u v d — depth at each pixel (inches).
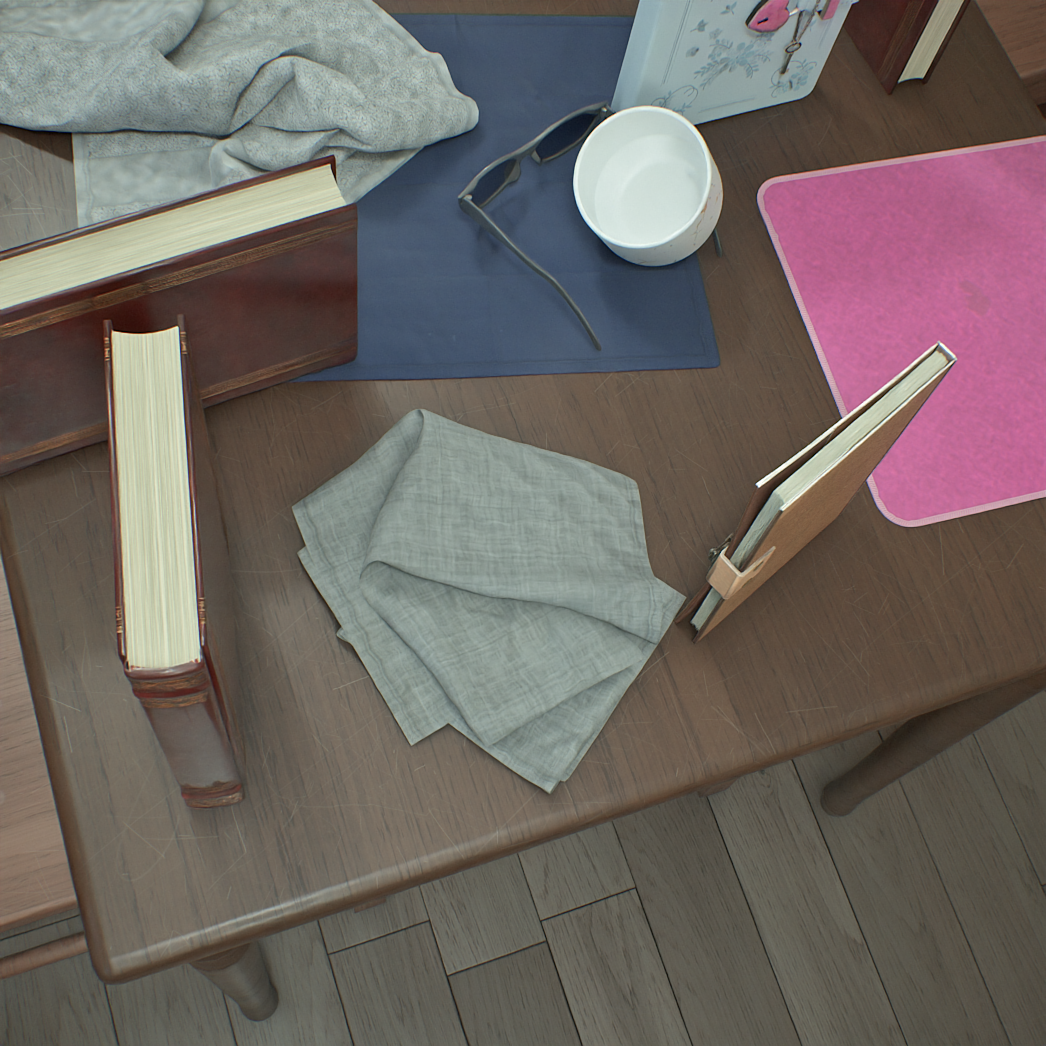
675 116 31.93
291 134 33.96
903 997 57.87
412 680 29.59
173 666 20.52
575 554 30.55
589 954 57.08
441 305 33.49
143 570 21.20
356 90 32.89
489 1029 55.43
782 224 35.65
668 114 31.99
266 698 29.30
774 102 37.04
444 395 32.59
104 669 29.11
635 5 38.04
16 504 30.28
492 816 28.91
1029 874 60.59
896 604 31.92
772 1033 56.68
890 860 60.09
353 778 28.87
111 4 34.68
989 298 35.56
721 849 59.39
